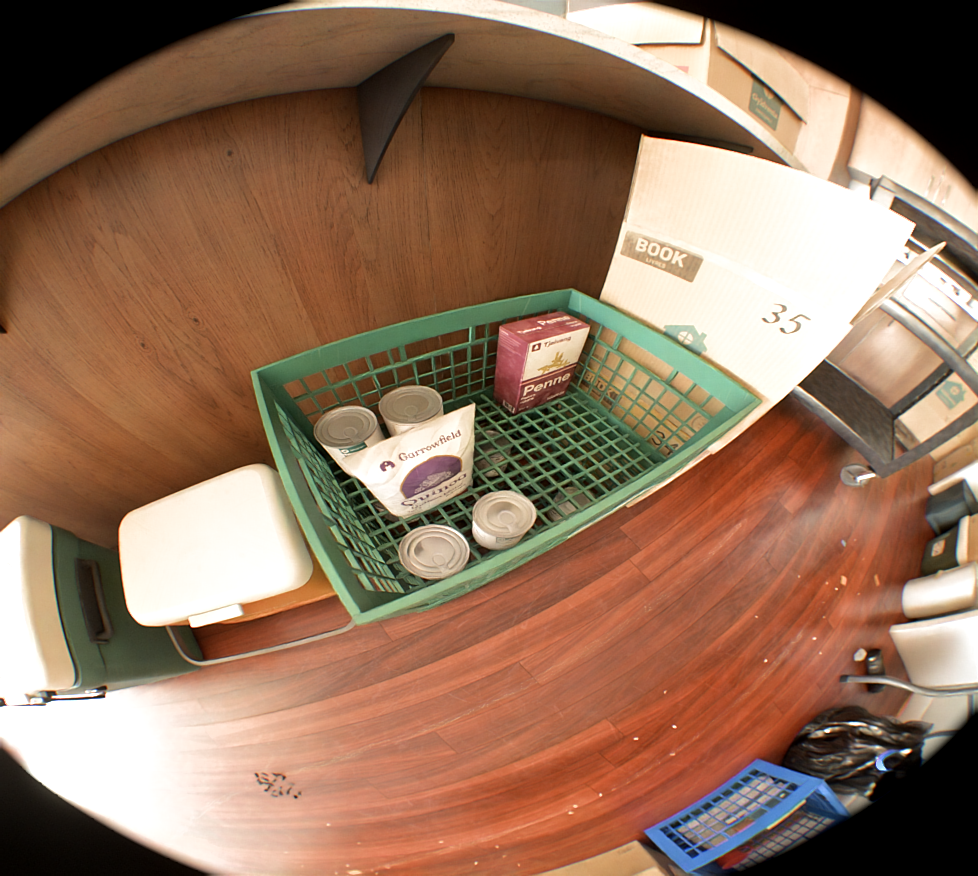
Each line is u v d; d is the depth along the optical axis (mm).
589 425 559
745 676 426
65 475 370
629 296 399
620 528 686
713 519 689
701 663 469
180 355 386
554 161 350
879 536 592
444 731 408
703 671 456
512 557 205
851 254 124
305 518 220
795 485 740
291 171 232
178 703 360
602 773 315
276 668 473
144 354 343
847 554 578
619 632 538
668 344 374
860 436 631
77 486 406
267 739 349
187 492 421
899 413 676
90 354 276
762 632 491
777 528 659
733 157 131
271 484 440
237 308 382
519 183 382
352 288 460
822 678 357
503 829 209
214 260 296
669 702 419
